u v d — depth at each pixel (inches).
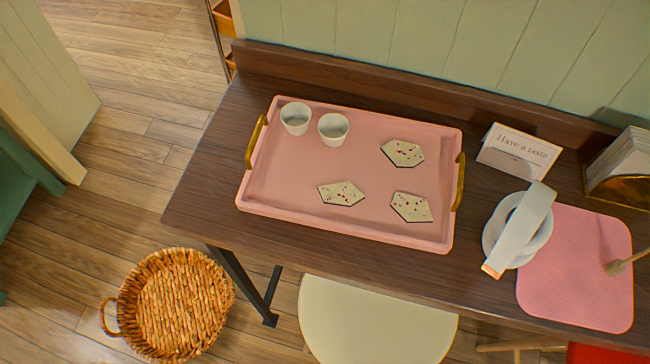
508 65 22.07
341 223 21.54
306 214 22.49
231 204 23.09
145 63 79.66
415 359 29.49
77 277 58.68
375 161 24.05
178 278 58.37
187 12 86.95
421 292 20.58
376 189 23.17
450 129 24.34
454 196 22.20
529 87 22.97
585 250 21.21
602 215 22.20
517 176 23.68
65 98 65.00
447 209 22.42
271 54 25.67
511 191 23.26
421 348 29.89
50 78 60.47
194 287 57.75
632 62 18.89
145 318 55.55
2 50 49.96
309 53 25.41
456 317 30.89
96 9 89.13
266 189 23.26
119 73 78.58
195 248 60.96
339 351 29.90
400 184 23.31
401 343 30.15
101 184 66.42
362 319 31.11
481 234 22.02
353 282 21.43
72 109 67.37
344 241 21.97
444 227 21.98
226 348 54.02
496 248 17.88
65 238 61.74
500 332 54.34
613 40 18.29
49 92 61.07
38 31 55.30
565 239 21.56
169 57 80.25
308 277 32.59
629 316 19.31
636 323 19.27
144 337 54.19
